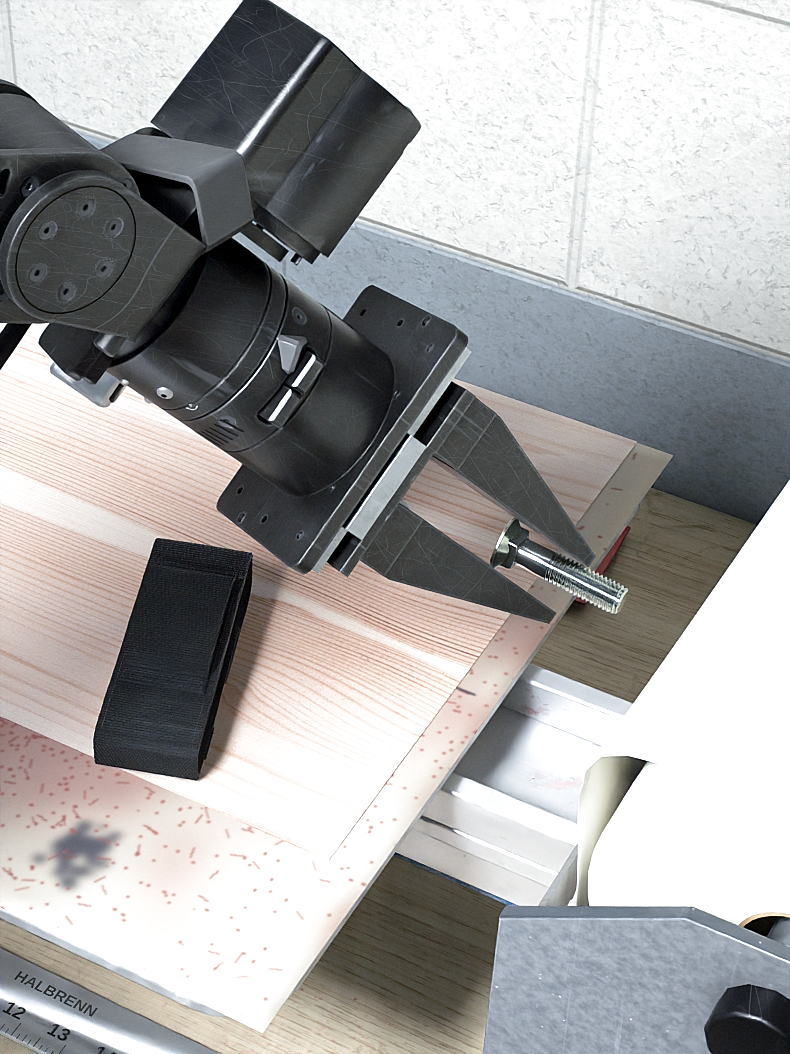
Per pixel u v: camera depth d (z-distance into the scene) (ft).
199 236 2.374
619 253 4.223
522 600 2.685
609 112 4.046
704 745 2.145
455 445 2.564
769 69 3.833
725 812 2.095
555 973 2.235
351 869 2.966
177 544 3.264
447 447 2.560
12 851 2.975
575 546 2.695
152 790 3.064
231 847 2.990
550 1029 2.296
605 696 3.287
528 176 4.221
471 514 3.517
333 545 2.539
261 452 2.499
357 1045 3.442
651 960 2.147
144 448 3.621
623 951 2.160
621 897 2.245
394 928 3.616
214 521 3.489
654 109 3.995
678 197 4.082
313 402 2.468
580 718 3.300
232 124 2.322
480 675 3.249
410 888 3.680
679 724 2.170
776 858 2.098
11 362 3.787
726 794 2.080
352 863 2.974
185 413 2.461
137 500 3.523
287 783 3.077
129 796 3.054
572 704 3.290
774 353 4.183
